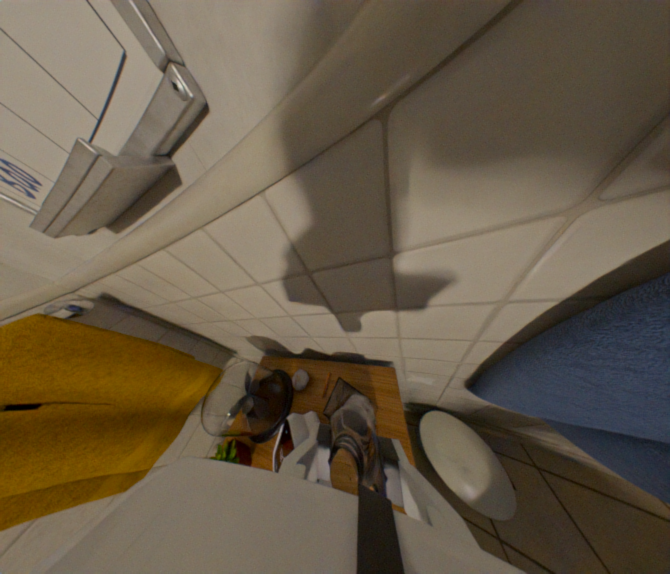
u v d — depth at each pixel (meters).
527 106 0.085
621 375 0.156
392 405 0.320
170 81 0.093
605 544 0.571
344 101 0.086
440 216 0.123
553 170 0.099
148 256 0.249
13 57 0.111
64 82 0.112
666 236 0.118
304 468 0.079
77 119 0.124
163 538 0.056
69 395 0.350
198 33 0.089
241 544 0.053
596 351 0.154
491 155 0.097
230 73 0.094
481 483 0.505
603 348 0.150
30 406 0.326
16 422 0.317
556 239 0.124
